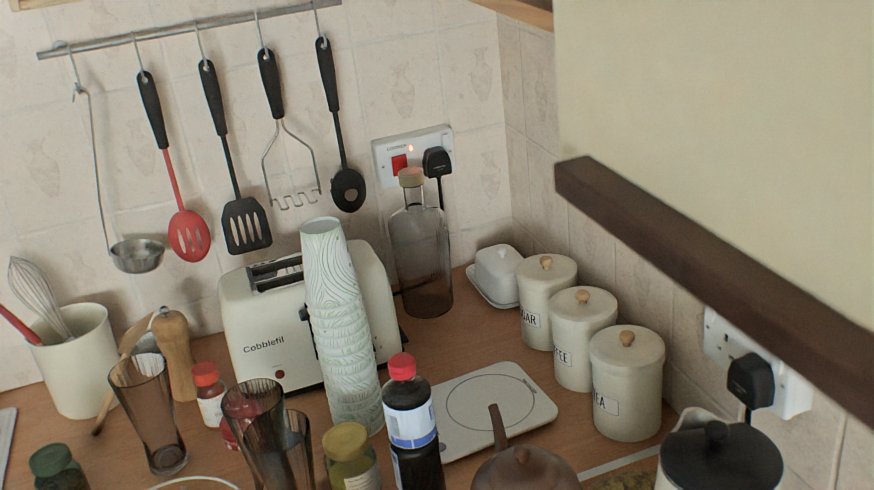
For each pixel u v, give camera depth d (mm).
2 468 1184
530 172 1430
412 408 951
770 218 371
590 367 1176
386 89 1387
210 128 1313
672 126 429
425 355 1333
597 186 484
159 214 1342
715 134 394
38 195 1264
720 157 395
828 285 345
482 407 1166
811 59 321
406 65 1382
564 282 1244
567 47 521
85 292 1353
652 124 447
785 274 370
